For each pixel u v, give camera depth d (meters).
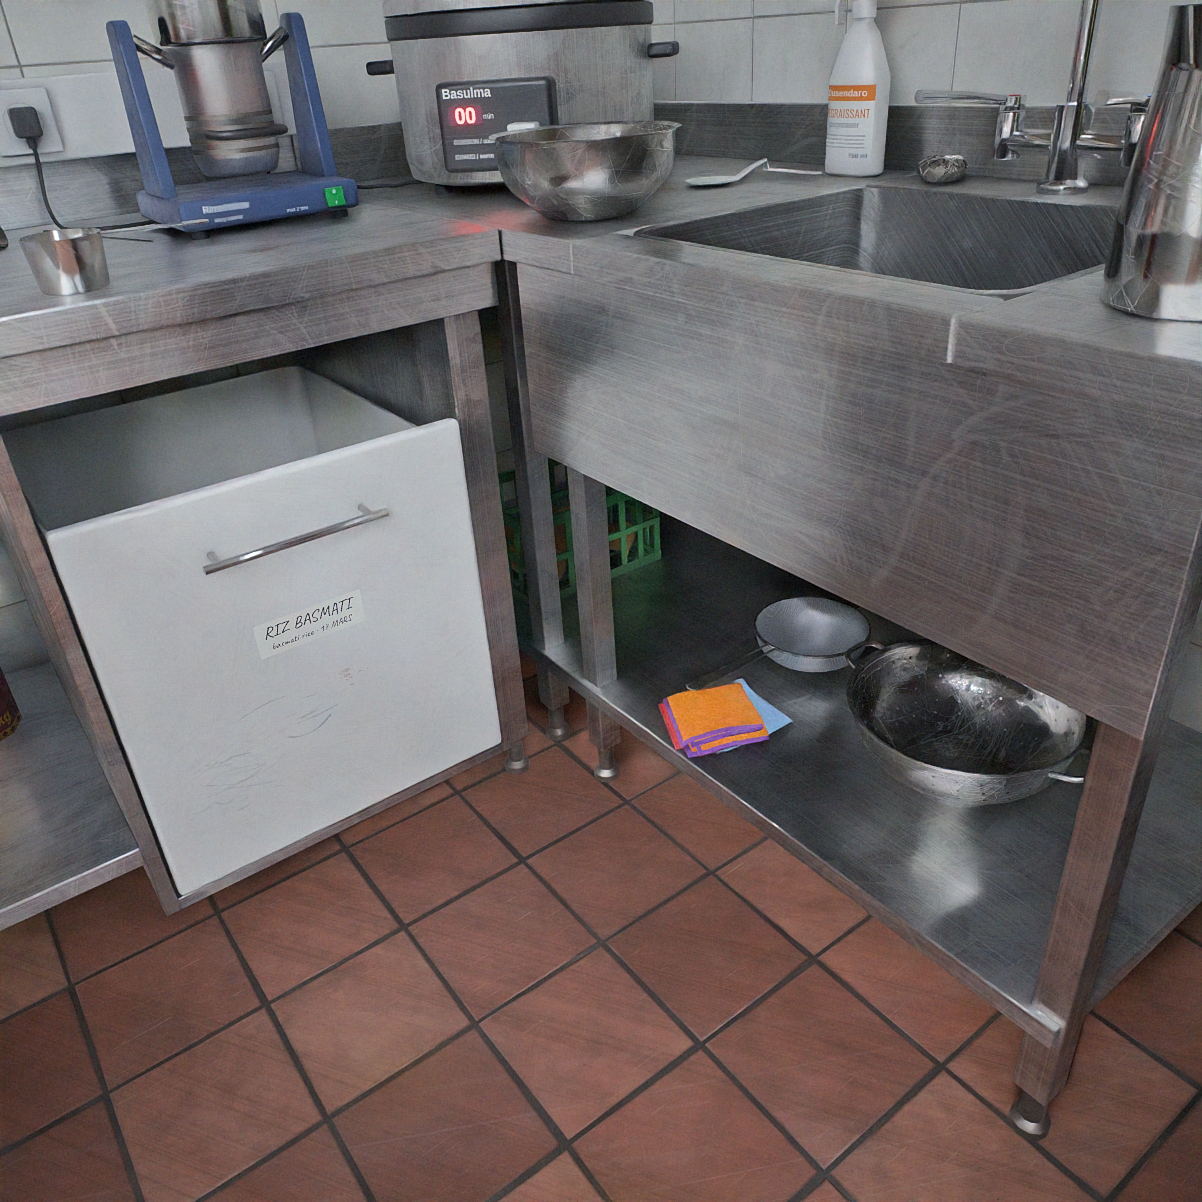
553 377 1.286
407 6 1.406
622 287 1.105
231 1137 1.164
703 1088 1.184
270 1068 1.240
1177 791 1.291
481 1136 1.148
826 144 1.479
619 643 1.683
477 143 1.427
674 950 1.362
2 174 1.462
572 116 1.437
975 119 1.368
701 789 1.646
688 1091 1.181
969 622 0.869
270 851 1.423
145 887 1.526
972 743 1.375
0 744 1.534
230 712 1.302
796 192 1.364
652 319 1.081
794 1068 1.199
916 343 0.806
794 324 0.906
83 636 1.156
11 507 1.069
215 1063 1.251
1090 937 0.935
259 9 1.296
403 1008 1.306
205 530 1.192
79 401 1.662
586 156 1.164
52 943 1.439
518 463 1.531
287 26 1.357
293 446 1.833
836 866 1.212
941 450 0.831
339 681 1.387
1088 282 0.832
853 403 0.891
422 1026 1.280
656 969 1.336
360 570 1.341
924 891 1.169
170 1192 1.111
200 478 1.751
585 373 1.223
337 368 1.667
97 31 1.491
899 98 1.483
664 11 1.803
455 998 1.317
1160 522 0.700
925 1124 1.128
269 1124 1.175
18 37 1.437
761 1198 1.069
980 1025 1.235
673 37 1.807
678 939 1.378
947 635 0.895
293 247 1.215
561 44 1.389
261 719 1.334
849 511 0.941
